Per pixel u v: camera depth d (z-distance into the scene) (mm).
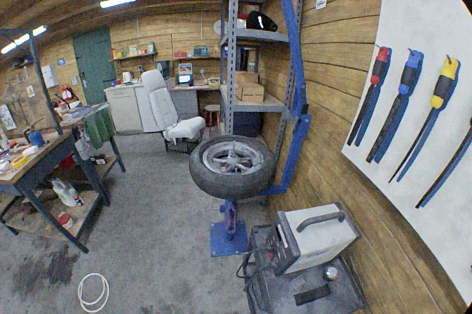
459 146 122
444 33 109
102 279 775
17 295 412
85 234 1039
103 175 1338
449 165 141
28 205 799
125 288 773
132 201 1422
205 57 2324
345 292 379
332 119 581
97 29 1879
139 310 677
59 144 775
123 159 2006
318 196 700
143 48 2249
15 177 433
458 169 135
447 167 145
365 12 304
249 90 936
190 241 1143
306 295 394
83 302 605
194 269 961
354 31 373
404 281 230
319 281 429
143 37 2138
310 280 437
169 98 2059
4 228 768
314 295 390
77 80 2291
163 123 1963
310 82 701
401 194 267
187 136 1848
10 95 512
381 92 307
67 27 1488
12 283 452
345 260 479
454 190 141
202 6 2020
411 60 190
